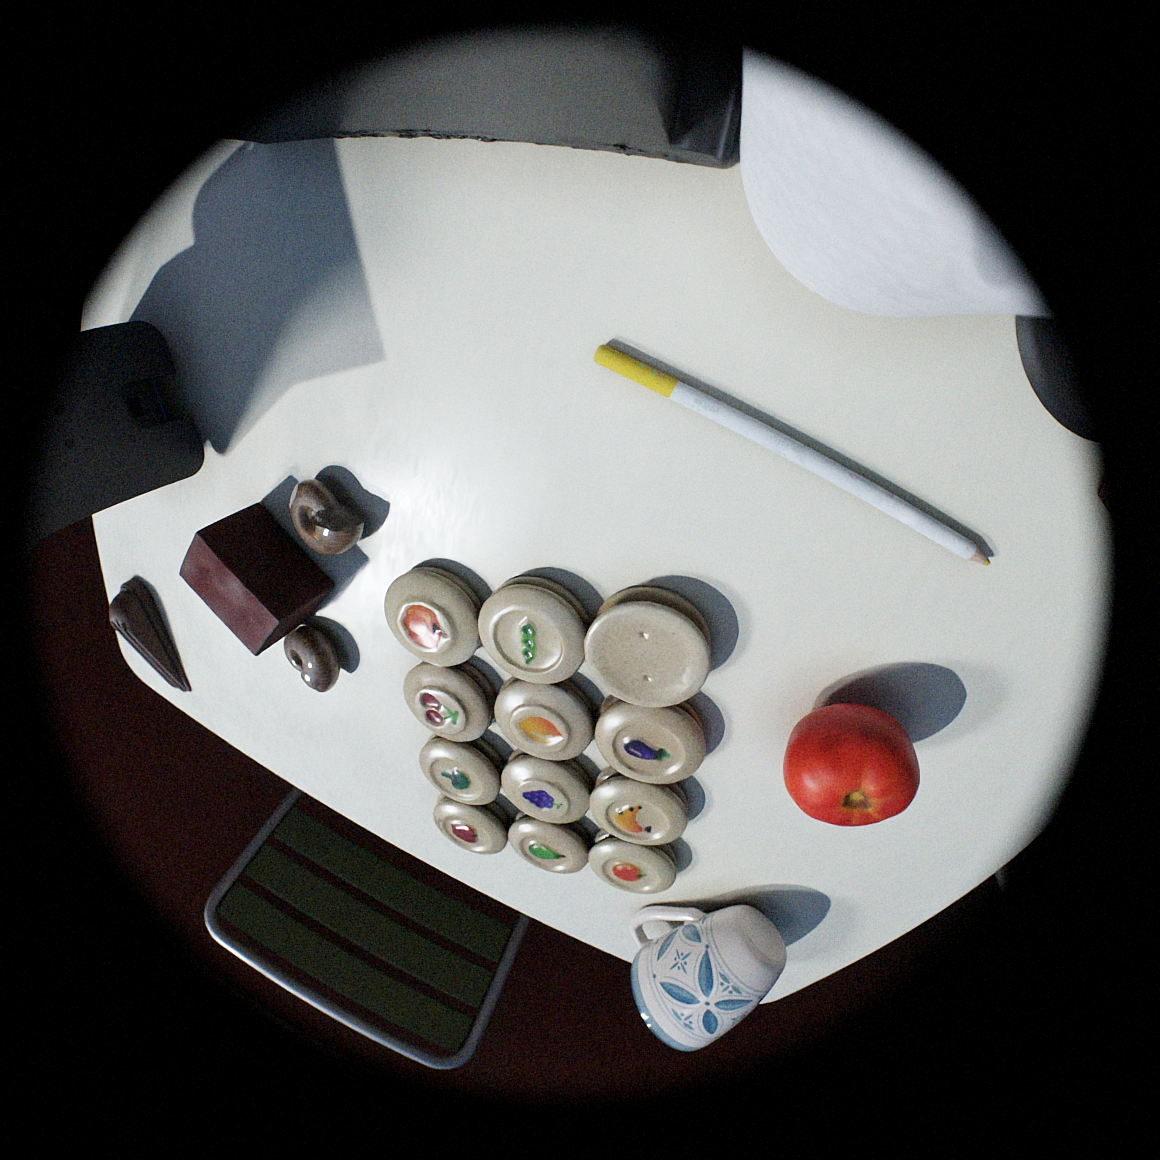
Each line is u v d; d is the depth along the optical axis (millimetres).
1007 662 211
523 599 255
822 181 85
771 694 257
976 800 248
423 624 285
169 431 274
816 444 199
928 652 221
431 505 269
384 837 455
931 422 181
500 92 126
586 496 239
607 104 125
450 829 377
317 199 211
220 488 314
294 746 430
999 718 223
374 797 425
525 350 217
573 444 230
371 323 232
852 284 131
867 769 200
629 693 260
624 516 238
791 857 308
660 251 184
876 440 191
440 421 245
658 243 183
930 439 184
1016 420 169
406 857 911
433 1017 611
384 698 356
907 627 220
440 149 188
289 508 277
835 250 113
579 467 234
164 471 271
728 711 270
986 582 199
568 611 253
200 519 334
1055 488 174
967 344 165
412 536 282
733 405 202
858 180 71
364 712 371
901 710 239
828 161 75
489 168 187
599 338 206
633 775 288
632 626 243
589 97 122
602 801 307
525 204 190
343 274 225
